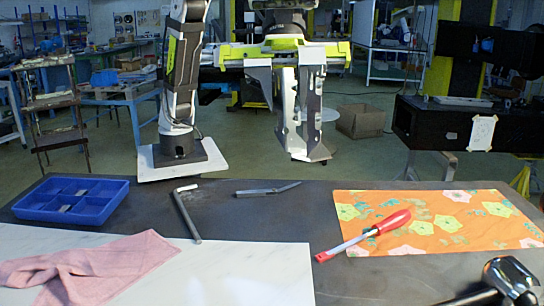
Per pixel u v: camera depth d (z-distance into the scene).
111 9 8.994
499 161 3.150
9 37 5.829
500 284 0.395
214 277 0.485
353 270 0.506
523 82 4.484
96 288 0.442
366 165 3.012
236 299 0.445
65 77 4.929
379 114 3.634
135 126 2.955
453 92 4.791
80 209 0.628
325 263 0.522
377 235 0.582
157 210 0.656
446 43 4.071
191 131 0.823
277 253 0.543
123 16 9.057
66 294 0.422
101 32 9.276
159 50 9.065
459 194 0.733
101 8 8.971
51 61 2.221
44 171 2.484
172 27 0.646
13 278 0.421
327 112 3.267
